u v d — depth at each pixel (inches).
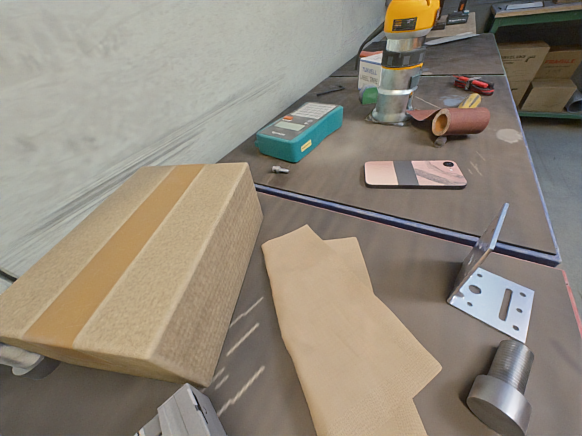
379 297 9.41
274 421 7.07
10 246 10.57
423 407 6.85
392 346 8.02
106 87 12.13
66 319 6.16
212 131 18.99
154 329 5.65
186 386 6.54
